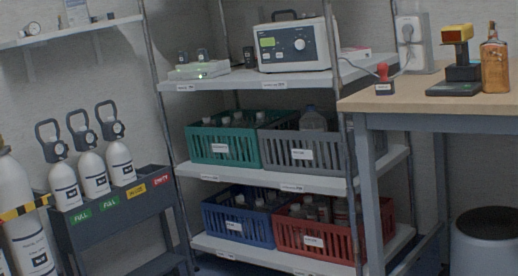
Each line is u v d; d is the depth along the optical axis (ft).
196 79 7.246
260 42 6.480
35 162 6.644
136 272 7.583
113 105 7.031
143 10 7.226
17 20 6.322
